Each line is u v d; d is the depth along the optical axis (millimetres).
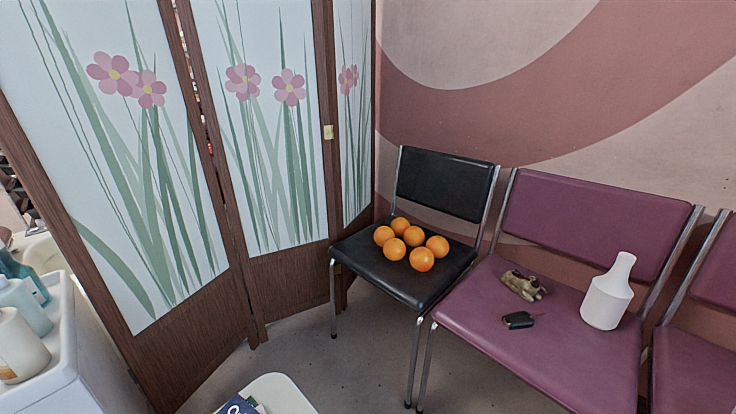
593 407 541
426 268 880
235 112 840
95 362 606
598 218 765
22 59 489
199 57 745
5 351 442
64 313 564
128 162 661
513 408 976
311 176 1026
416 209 1360
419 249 896
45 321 553
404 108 1226
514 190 908
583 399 553
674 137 688
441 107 1101
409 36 1104
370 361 1141
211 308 954
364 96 1188
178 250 812
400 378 1076
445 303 785
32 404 448
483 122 1004
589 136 804
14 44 478
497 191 1047
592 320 705
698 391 567
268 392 610
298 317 1349
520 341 673
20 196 1867
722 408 538
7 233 982
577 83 786
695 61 630
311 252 1156
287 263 1126
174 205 778
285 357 1161
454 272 921
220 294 979
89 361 571
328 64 907
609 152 784
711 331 750
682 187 705
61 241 570
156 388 813
